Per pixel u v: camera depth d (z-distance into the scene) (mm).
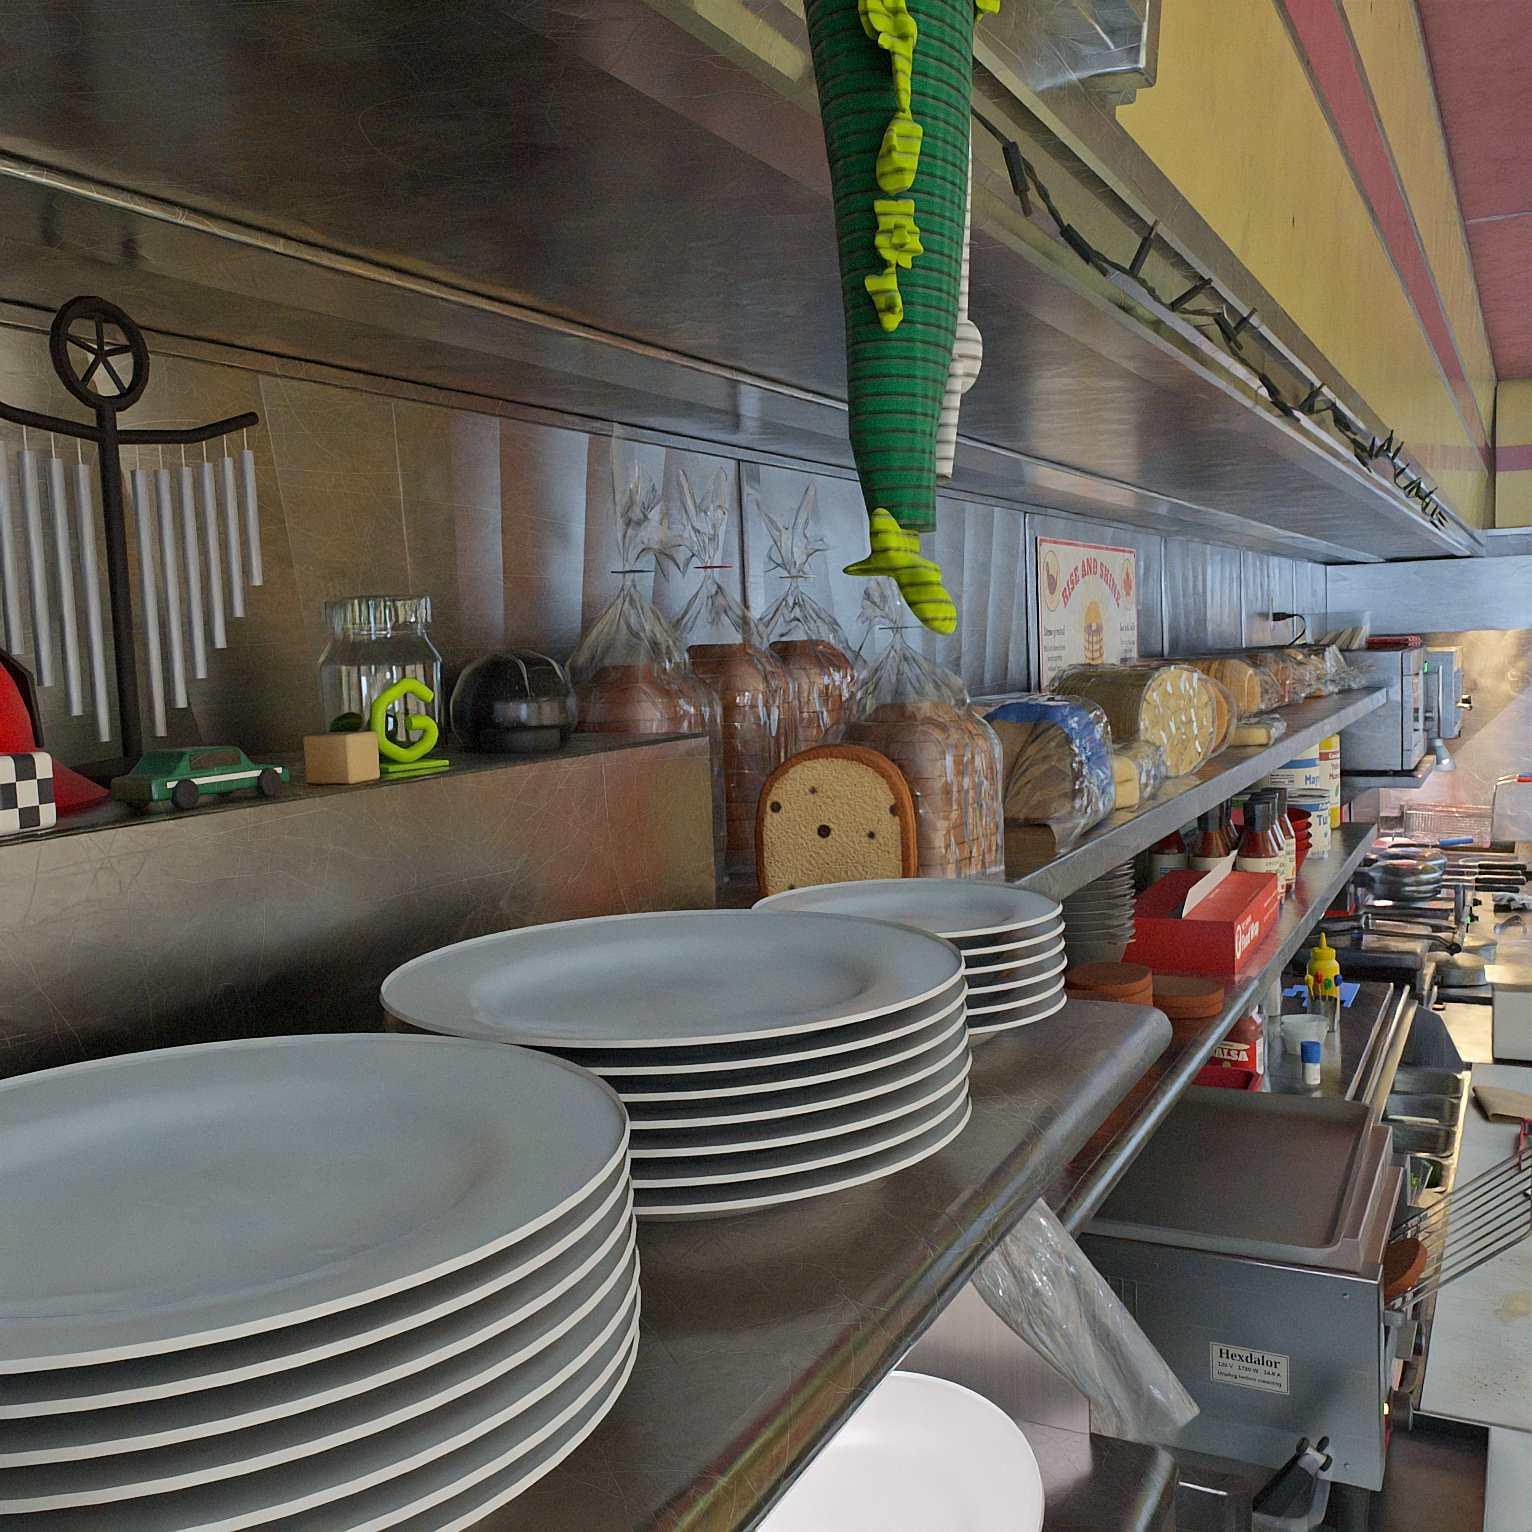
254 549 780
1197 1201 1528
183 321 788
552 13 413
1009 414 1254
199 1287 338
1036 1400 857
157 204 577
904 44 375
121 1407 300
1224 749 2073
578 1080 441
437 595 1024
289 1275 342
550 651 1141
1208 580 3382
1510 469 5851
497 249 670
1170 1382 1520
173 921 560
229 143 519
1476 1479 1615
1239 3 1140
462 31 433
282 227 623
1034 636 2209
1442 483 3648
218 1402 298
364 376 949
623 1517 355
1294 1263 1461
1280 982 3205
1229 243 1188
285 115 494
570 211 616
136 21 418
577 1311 347
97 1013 531
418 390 994
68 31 423
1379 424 2121
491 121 507
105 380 788
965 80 405
